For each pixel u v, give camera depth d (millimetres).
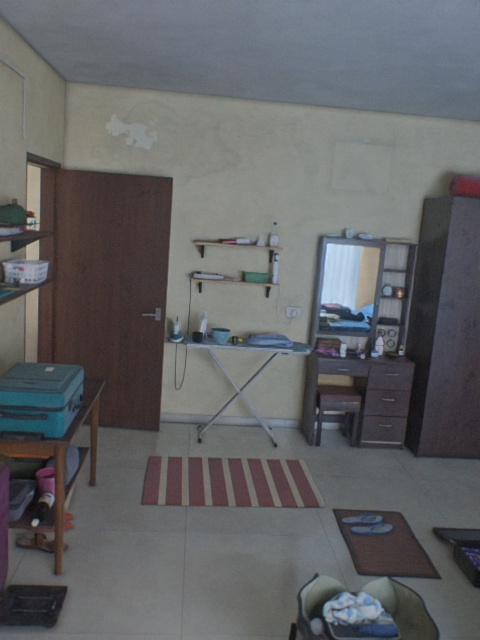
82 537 3276
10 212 3033
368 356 4914
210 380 5139
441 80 3689
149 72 4095
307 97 4509
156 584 2916
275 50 3319
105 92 4646
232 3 2637
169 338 4712
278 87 4245
